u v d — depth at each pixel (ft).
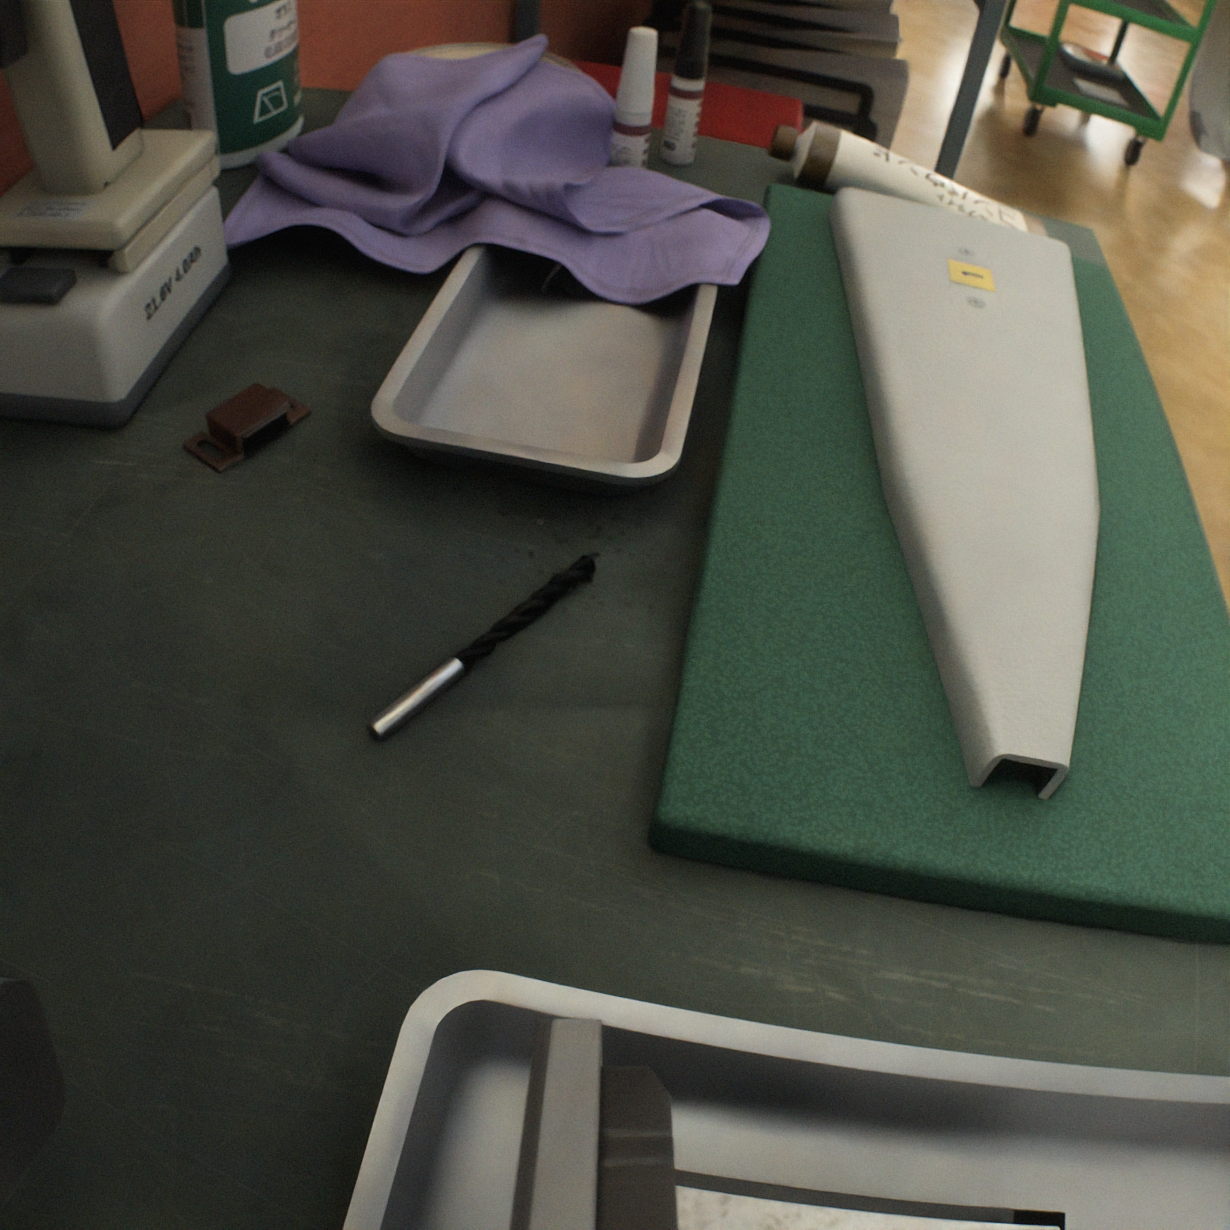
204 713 0.960
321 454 1.218
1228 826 0.912
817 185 1.844
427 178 1.543
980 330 1.338
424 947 0.834
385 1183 0.617
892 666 1.005
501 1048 0.758
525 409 1.300
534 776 0.957
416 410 1.235
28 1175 0.652
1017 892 0.863
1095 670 1.030
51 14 0.912
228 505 1.147
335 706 0.984
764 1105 0.752
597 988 0.827
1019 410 1.220
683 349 1.311
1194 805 0.926
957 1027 0.828
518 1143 0.728
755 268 1.499
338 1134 0.720
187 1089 0.724
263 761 0.933
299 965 0.809
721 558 1.077
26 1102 0.325
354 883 0.865
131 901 0.823
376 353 1.363
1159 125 8.773
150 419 1.235
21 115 1.024
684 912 0.881
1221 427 6.245
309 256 1.522
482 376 1.338
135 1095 0.713
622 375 1.369
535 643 1.061
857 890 0.910
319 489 1.178
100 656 0.988
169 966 0.790
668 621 1.099
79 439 1.199
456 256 1.552
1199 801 0.930
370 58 3.030
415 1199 0.660
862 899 0.905
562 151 1.718
